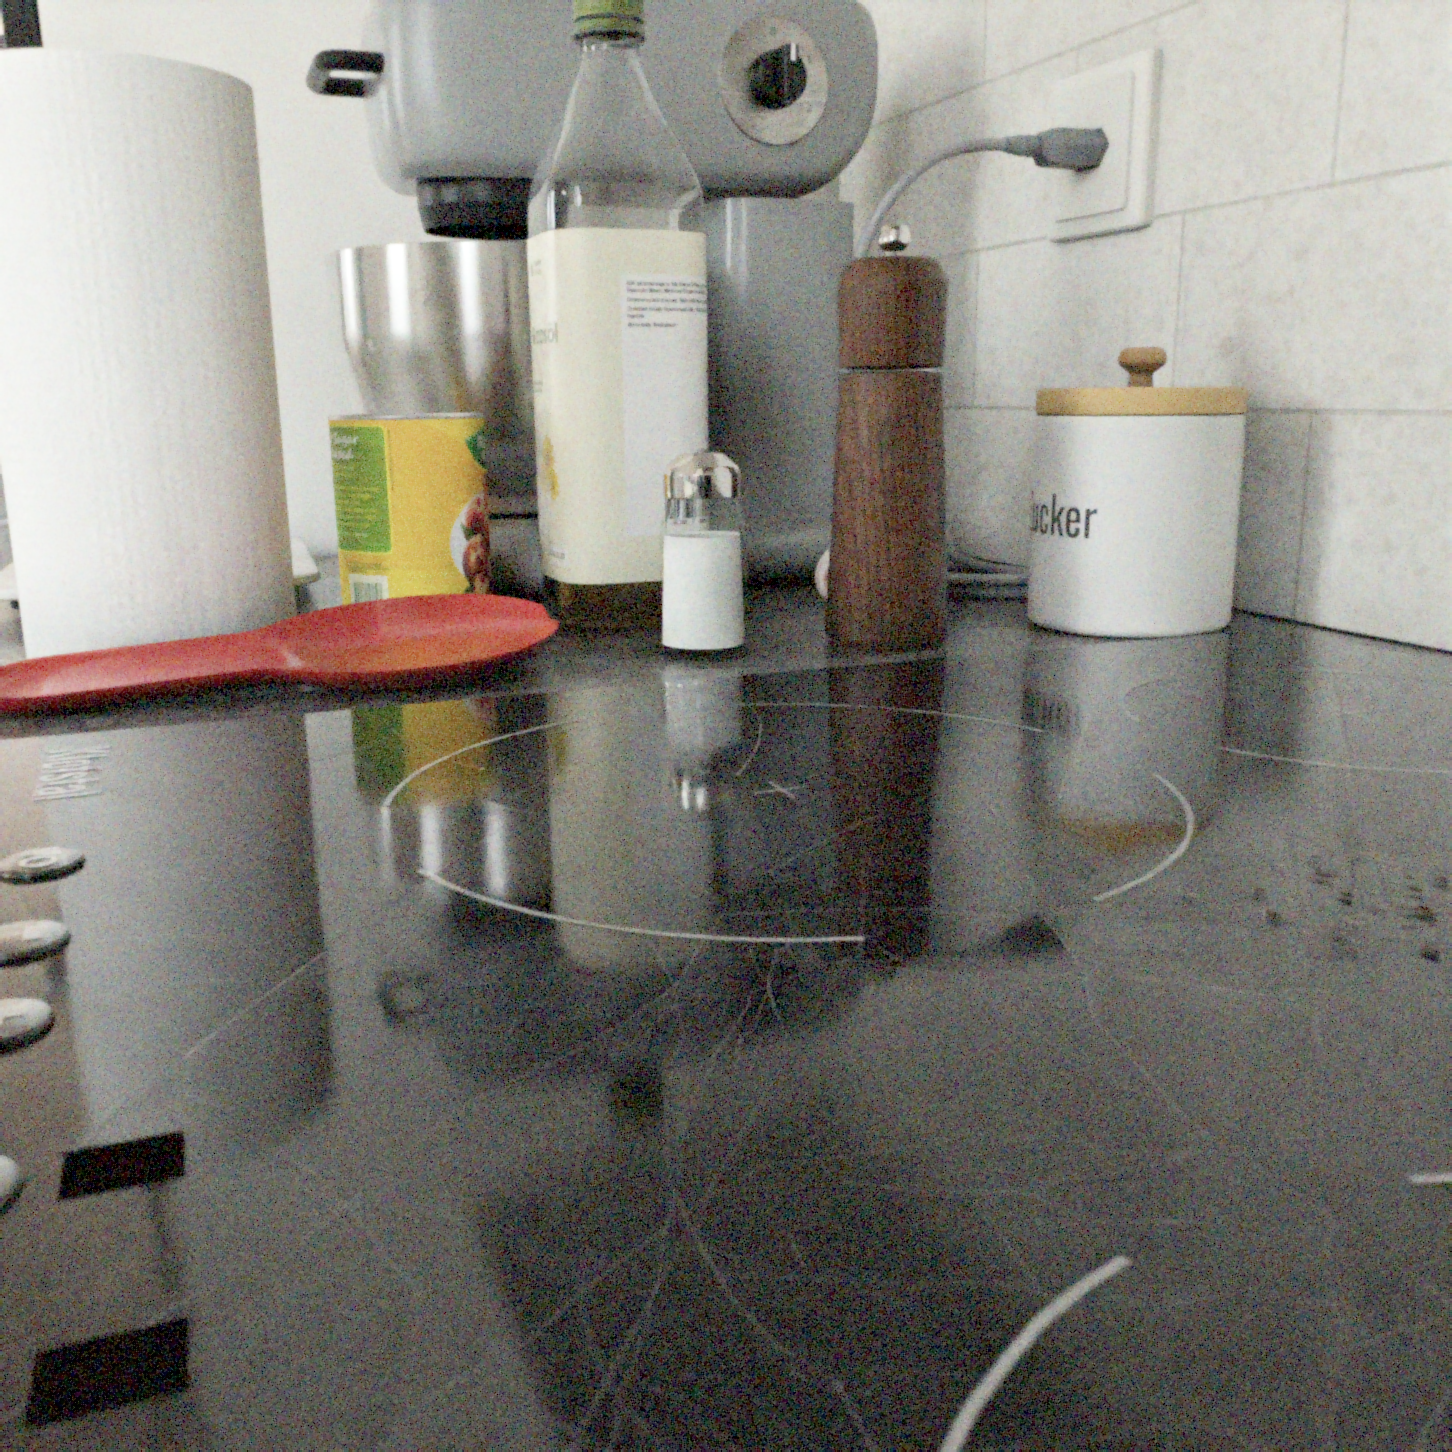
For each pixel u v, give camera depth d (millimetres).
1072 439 618
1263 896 289
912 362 574
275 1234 176
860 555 593
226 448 554
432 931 275
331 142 927
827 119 820
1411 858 312
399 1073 217
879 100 992
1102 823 339
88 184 509
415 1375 150
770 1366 151
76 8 858
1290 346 651
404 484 651
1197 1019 233
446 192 777
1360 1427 141
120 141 509
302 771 393
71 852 320
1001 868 308
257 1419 144
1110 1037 227
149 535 542
